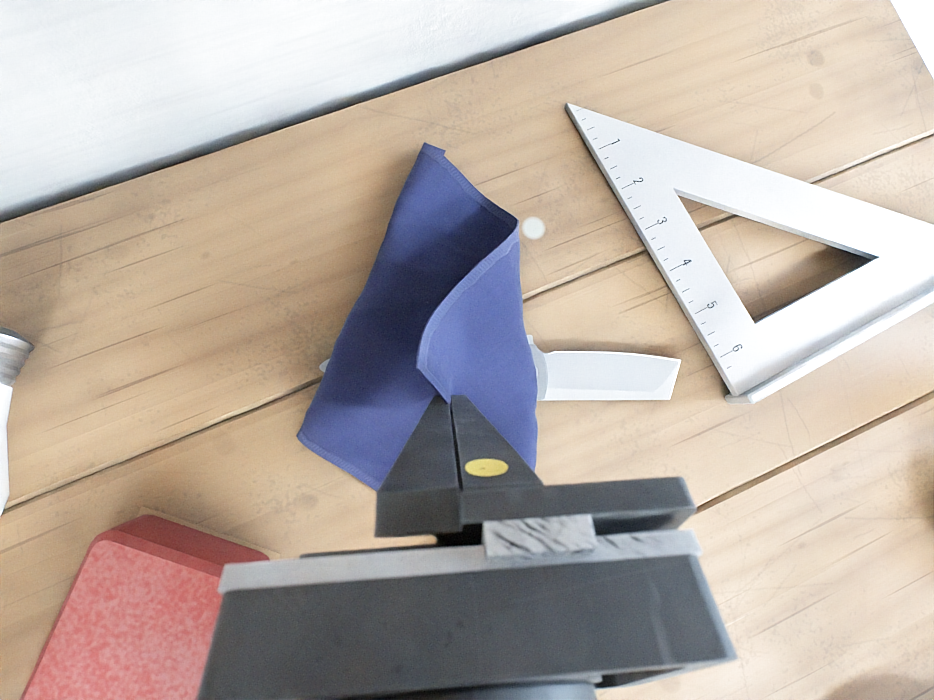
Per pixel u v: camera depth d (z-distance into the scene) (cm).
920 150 25.8
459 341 19.9
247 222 22.3
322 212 22.7
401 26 21.3
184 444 20.8
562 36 25.0
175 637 17.1
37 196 22.3
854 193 25.1
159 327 21.4
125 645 16.9
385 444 20.9
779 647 21.7
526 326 22.7
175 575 17.4
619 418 22.5
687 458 22.5
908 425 23.6
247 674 7.8
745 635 21.6
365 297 20.8
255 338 21.6
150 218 22.0
